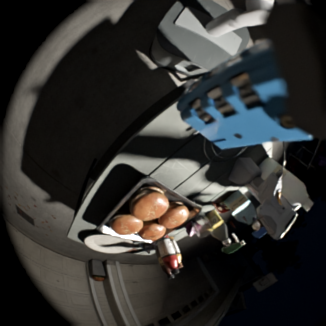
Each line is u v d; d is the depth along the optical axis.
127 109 0.595
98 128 0.555
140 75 0.499
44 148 0.311
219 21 0.178
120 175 0.217
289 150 2.255
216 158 0.320
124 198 0.208
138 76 0.497
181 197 0.289
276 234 0.199
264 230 0.364
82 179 0.654
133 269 2.213
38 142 0.246
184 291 2.754
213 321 1.456
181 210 0.321
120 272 1.656
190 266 4.451
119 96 0.517
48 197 0.454
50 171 0.415
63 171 0.510
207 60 0.380
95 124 0.528
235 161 0.362
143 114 0.499
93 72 0.322
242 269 8.605
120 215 0.238
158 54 0.359
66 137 0.428
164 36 0.239
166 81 0.598
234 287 4.496
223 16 0.147
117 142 0.511
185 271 3.884
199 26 0.236
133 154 0.207
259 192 0.307
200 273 4.473
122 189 0.238
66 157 0.488
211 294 3.403
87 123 0.489
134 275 2.052
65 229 0.723
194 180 0.333
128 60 0.397
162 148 0.231
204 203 0.440
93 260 1.381
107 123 0.574
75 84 0.288
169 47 0.285
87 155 0.597
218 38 0.302
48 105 0.207
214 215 0.490
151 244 0.454
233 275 6.323
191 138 0.255
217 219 0.473
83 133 0.504
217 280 4.513
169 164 0.262
